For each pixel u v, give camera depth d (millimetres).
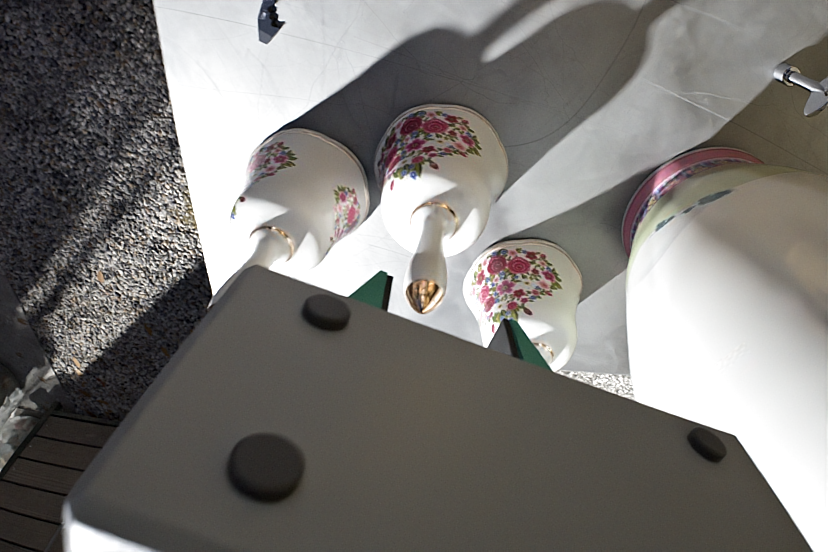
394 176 232
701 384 148
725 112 254
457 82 259
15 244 1458
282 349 54
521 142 274
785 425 118
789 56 234
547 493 51
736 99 250
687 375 156
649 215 251
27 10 1035
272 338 55
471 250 317
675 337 169
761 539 57
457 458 50
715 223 185
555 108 262
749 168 213
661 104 256
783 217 161
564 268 299
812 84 212
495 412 59
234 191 306
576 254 312
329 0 240
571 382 73
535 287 280
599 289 326
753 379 131
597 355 359
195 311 1528
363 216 300
